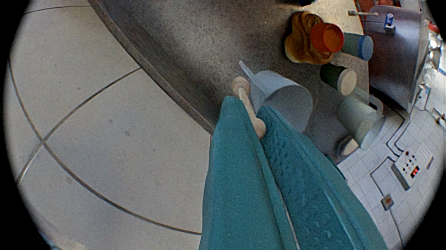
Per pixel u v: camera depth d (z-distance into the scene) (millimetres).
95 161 71
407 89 389
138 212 78
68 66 70
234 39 277
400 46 346
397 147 577
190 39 270
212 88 337
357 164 932
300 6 231
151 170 121
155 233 74
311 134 455
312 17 213
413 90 315
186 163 175
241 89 127
